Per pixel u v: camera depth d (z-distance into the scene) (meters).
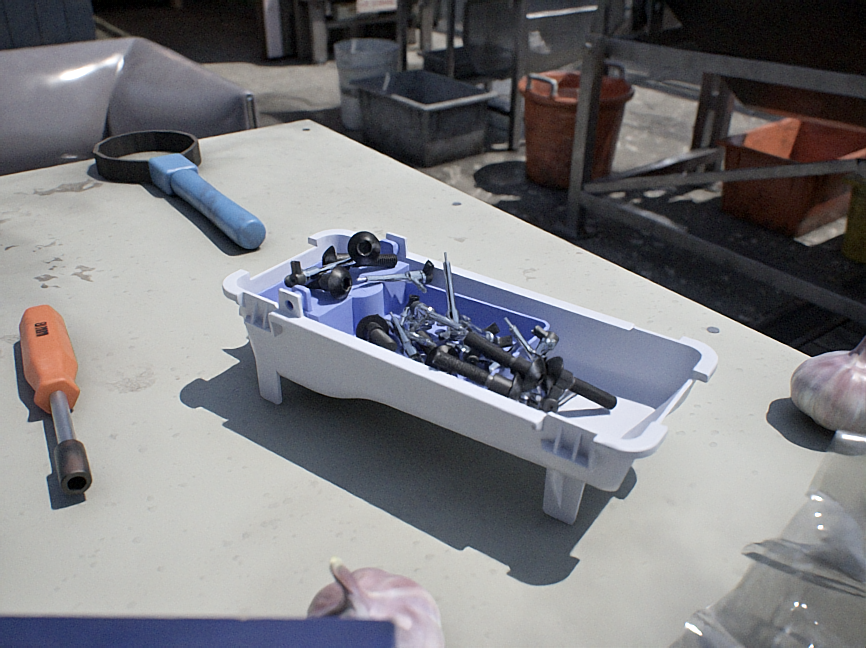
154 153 0.871
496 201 3.073
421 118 3.273
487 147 3.639
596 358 0.436
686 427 0.464
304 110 4.123
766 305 2.384
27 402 0.476
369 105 3.548
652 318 0.573
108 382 0.495
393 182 0.803
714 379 0.507
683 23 2.567
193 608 0.348
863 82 1.941
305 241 0.679
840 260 2.658
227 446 0.444
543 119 3.066
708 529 0.393
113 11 6.574
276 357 0.457
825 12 2.099
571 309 0.437
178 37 5.693
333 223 0.712
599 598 0.356
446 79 3.623
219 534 0.386
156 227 0.700
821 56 2.322
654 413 0.378
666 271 2.571
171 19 6.296
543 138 3.108
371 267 0.481
